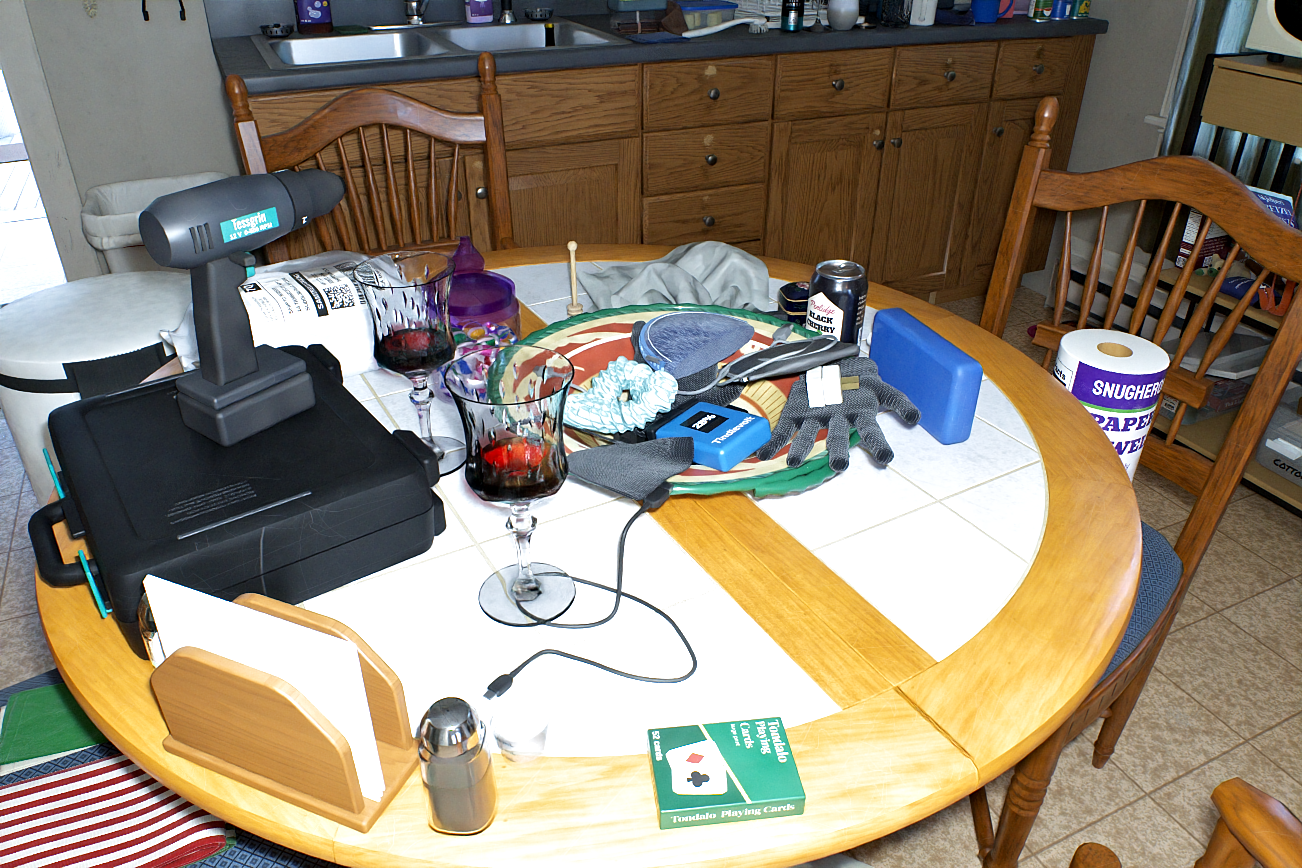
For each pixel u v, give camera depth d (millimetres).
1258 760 1542
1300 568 1981
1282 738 1581
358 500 732
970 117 2743
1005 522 844
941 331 1197
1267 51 1913
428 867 555
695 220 2510
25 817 852
